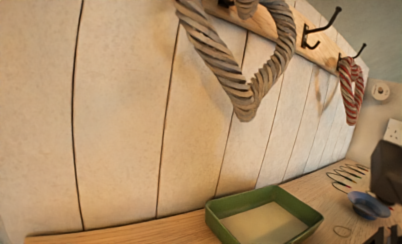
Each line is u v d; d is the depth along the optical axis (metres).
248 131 0.321
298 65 0.343
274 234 0.254
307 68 0.363
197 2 0.128
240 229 0.260
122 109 0.205
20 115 0.149
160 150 0.246
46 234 0.193
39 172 0.173
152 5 0.183
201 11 0.131
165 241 0.226
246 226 0.268
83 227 0.225
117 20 0.171
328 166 0.588
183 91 0.237
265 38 0.278
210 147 0.288
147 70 0.205
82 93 0.177
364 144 0.662
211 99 0.262
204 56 0.152
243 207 0.313
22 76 0.140
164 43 0.205
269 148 0.371
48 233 0.194
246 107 0.171
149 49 0.199
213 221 0.245
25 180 0.166
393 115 0.556
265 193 0.341
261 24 0.243
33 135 0.161
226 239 0.220
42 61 0.147
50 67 0.153
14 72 0.135
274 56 0.208
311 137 0.464
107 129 0.203
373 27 0.367
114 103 0.198
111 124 0.203
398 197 0.066
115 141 0.212
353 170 0.578
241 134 0.314
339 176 0.512
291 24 0.197
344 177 0.503
